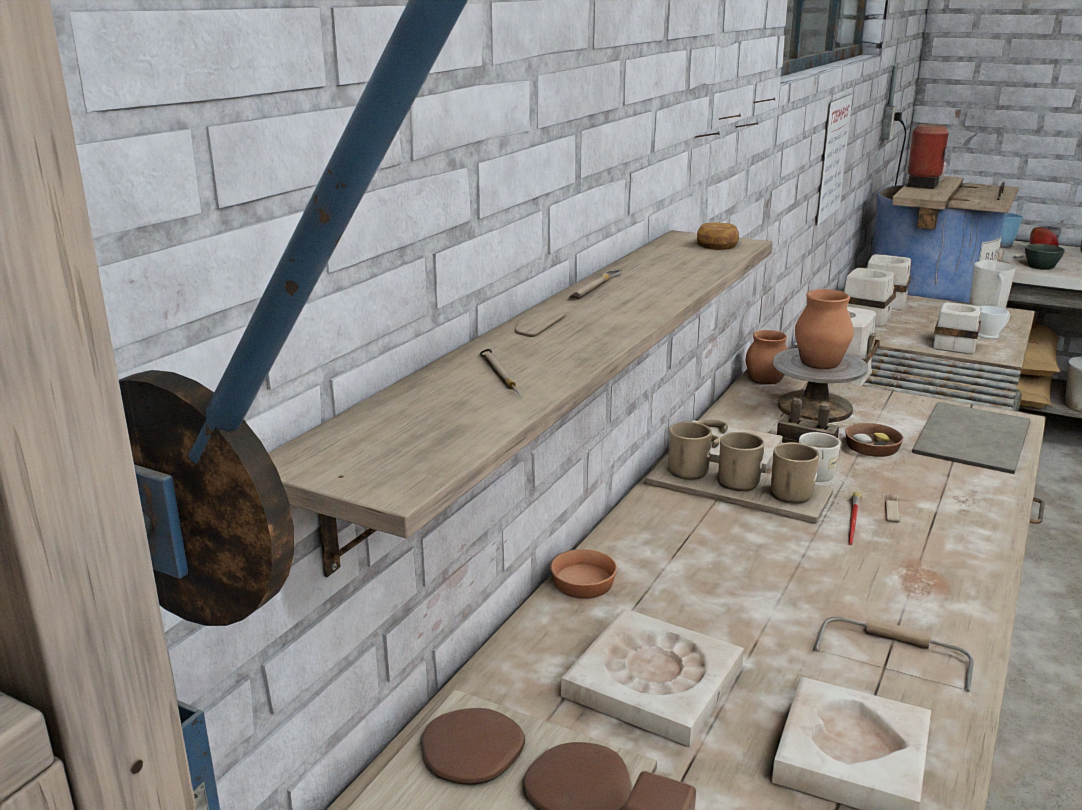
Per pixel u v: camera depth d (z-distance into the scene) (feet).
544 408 3.574
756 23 6.999
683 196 6.347
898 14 11.803
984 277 10.332
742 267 5.451
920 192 11.238
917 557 5.585
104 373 1.000
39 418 0.944
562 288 5.001
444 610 4.518
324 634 3.721
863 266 12.834
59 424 0.965
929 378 8.861
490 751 4.030
